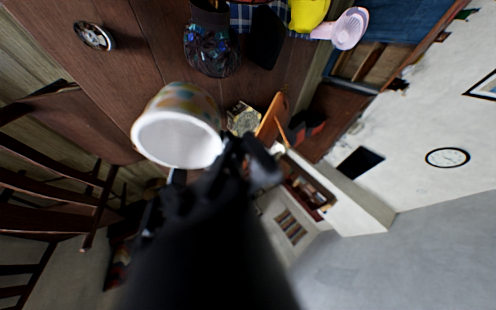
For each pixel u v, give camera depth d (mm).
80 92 366
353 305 1126
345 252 1957
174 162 137
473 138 1063
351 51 1473
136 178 1142
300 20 298
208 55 212
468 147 1104
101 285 857
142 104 290
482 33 856
